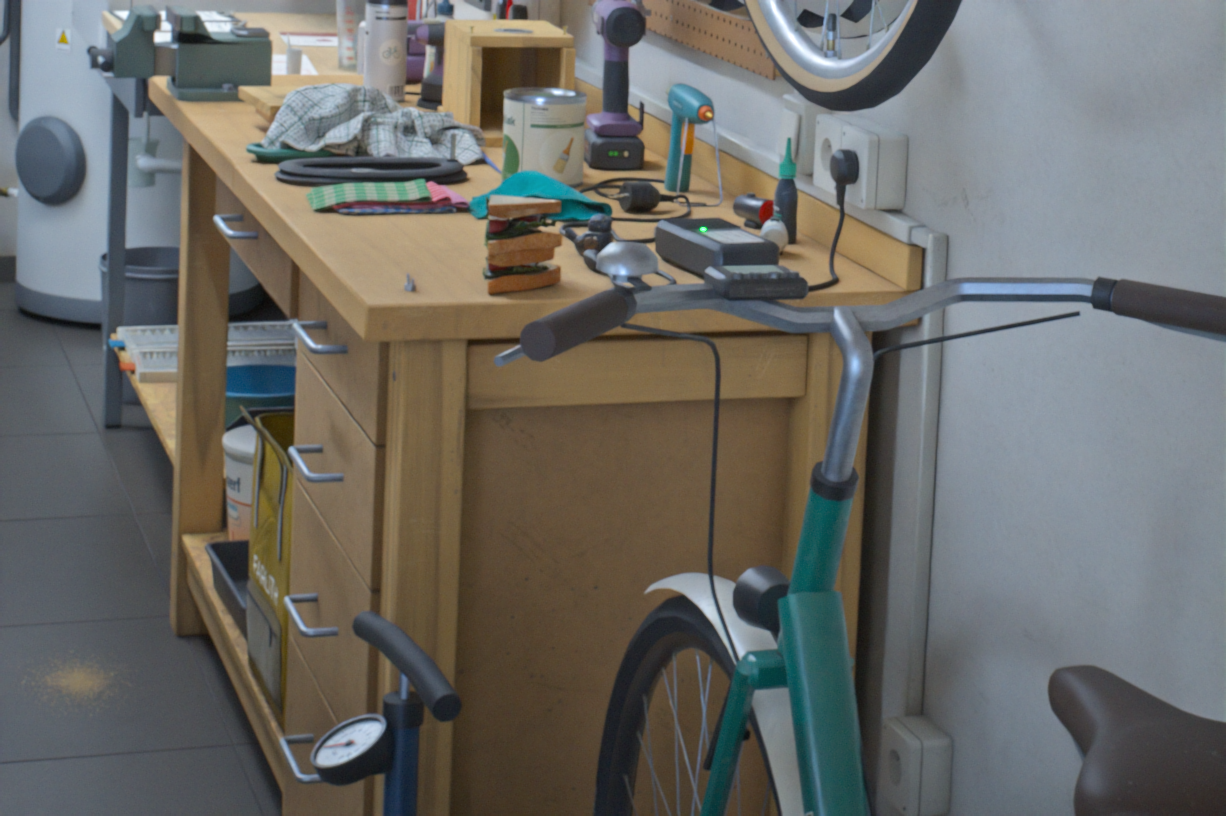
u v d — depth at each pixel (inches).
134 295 236.71
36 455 220.97
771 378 123.58
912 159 124.51
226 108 166.91
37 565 193.36
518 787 123.95
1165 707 71.90
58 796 153.30
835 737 91.96
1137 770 66.97
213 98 169.25
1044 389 111.39
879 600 127.54
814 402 123.76
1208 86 99.02
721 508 125.85
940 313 120.75
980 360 117.28
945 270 120.64
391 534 118.72
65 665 173.88
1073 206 109.12
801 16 121.36
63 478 214.92
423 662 104.41
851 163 124.98
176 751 160.66
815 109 133.48
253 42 171.29
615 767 114.38
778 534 126.94
